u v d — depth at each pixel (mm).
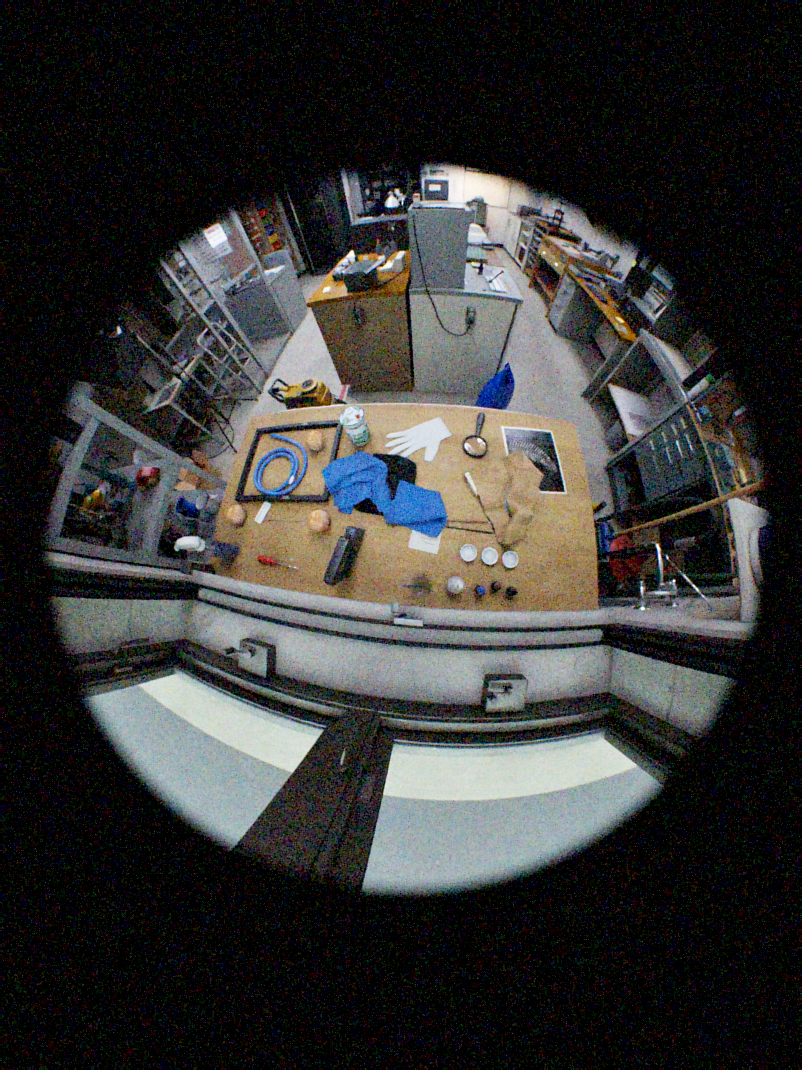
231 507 653
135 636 323
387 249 789
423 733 341
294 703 368
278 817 116
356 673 440
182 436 1792
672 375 772
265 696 372
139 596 324
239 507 663
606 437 1618
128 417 1313
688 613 336
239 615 484
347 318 1189
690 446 725
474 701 409
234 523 666
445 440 711
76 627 185
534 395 1794
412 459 702
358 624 466
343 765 205
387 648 450
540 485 654
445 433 712
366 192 1811
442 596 601
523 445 690
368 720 334
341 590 623
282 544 667
